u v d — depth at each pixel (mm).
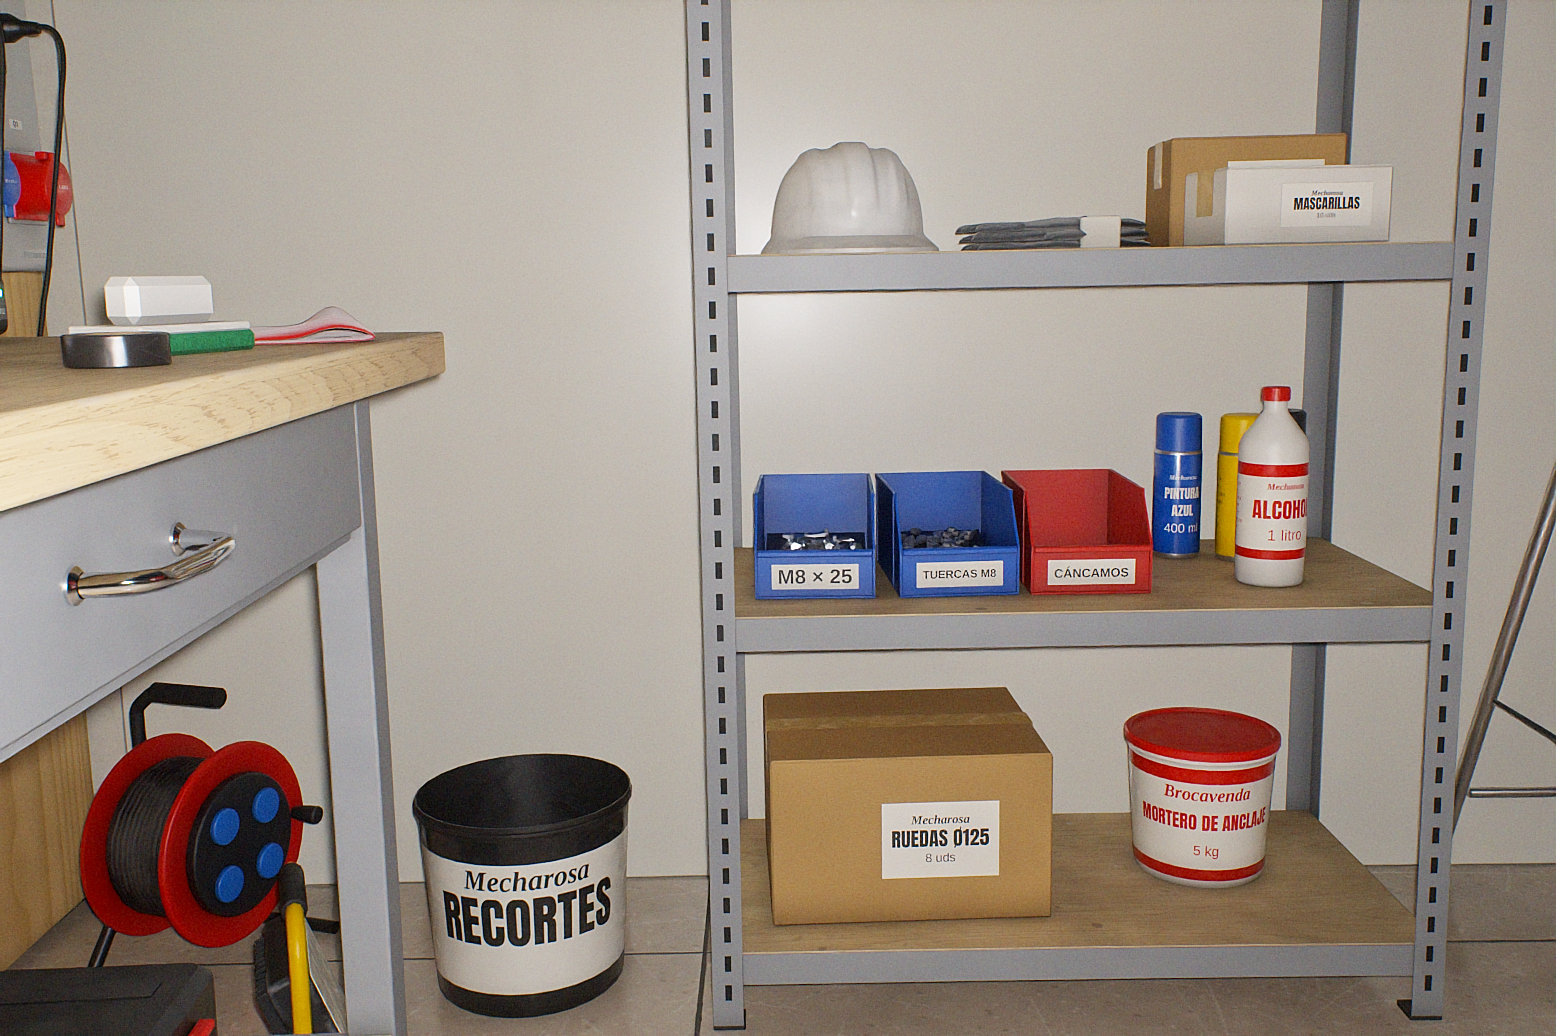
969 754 1840
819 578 1805
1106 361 2131
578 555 2172
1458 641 1730
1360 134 2081
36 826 2045
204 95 2058
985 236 1831
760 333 2120
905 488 2021
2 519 672
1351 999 1863
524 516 2162
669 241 2097
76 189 2078
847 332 2121
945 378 2133
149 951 2050
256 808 1958
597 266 2102
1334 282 2099
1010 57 2059
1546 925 2063
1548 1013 1826
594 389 2131
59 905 2107
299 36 2046
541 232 2093
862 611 1741
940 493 2025
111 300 964
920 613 1727
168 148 2070
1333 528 2175
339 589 1267
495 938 1817
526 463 2148
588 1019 1838
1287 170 1689
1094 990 1891
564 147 2074
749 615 1730
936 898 1865
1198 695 2216
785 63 2057
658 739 2221
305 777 2225
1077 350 2128
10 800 1978
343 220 2088
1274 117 2076
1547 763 2239
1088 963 1797
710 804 1756
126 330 949
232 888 1920
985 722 1967
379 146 2072
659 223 2093
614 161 2078
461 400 2132
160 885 1833
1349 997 1868
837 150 1816
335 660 1278
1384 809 2249
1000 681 2210
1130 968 1798
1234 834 1937
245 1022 1850
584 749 2222
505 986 1830
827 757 1837
